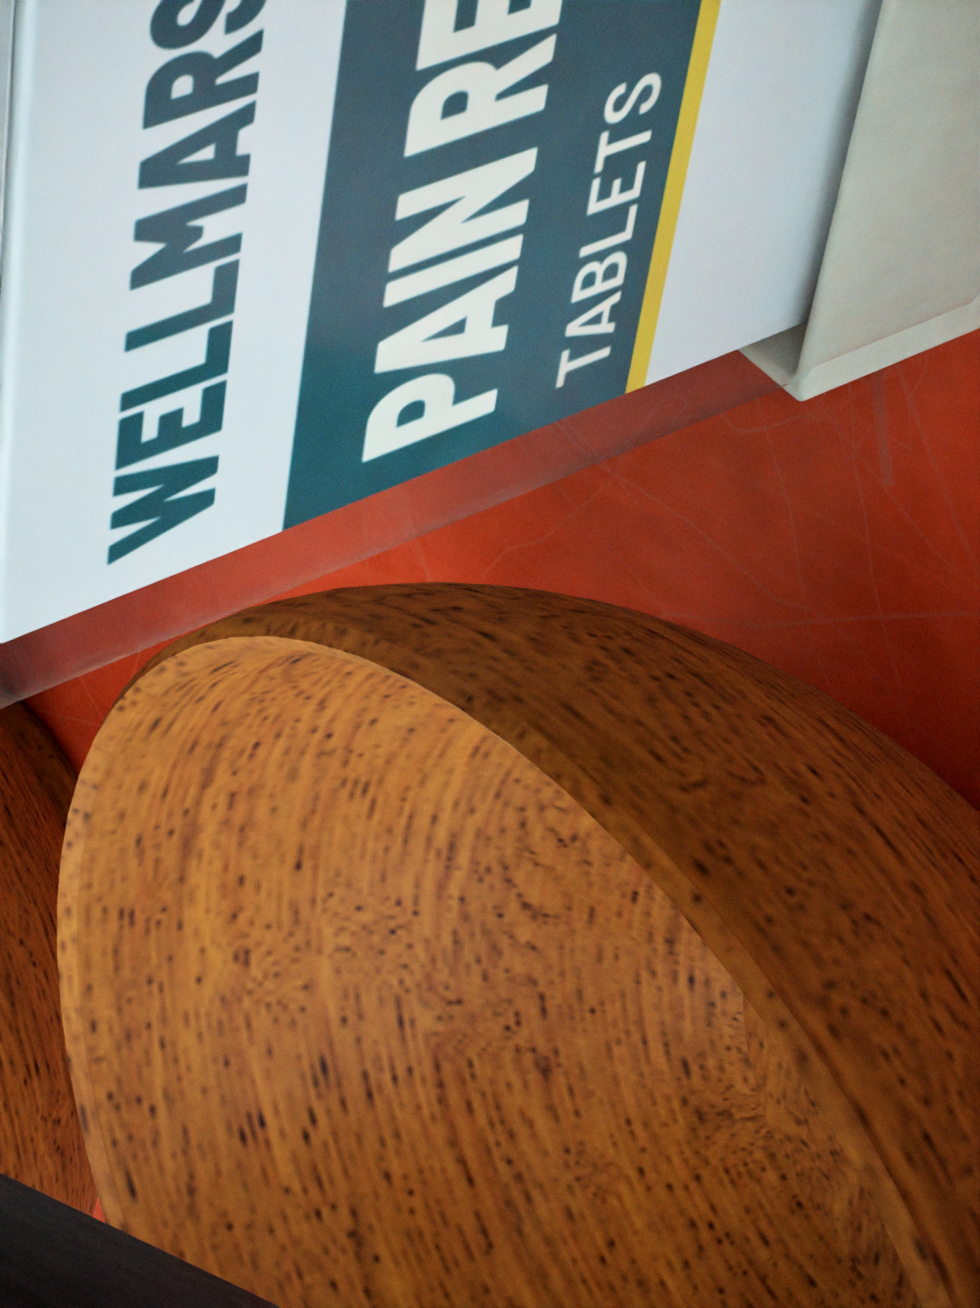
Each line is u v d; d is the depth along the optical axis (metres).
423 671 0.266
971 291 0.278
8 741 0.424
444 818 0.329
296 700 0.312
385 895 0.336
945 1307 0.243
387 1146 0.347
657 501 0.330
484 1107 0.345
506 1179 0.346
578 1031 0.341
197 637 0.291
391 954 0.340
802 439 0.311
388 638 0.270
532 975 0.339
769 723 0.266
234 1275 0.345
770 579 0.321
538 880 0.333
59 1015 0.407
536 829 0.329
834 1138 0.328
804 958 0.248
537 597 0.281
